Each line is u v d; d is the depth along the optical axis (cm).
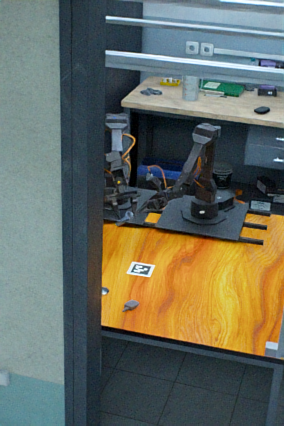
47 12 140.7
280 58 458.3
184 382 339.9
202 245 314.2
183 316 264.8
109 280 284.9
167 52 479.0
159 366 349.8
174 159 511.4
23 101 150.7
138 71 481.8
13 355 183.1
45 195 159.3
